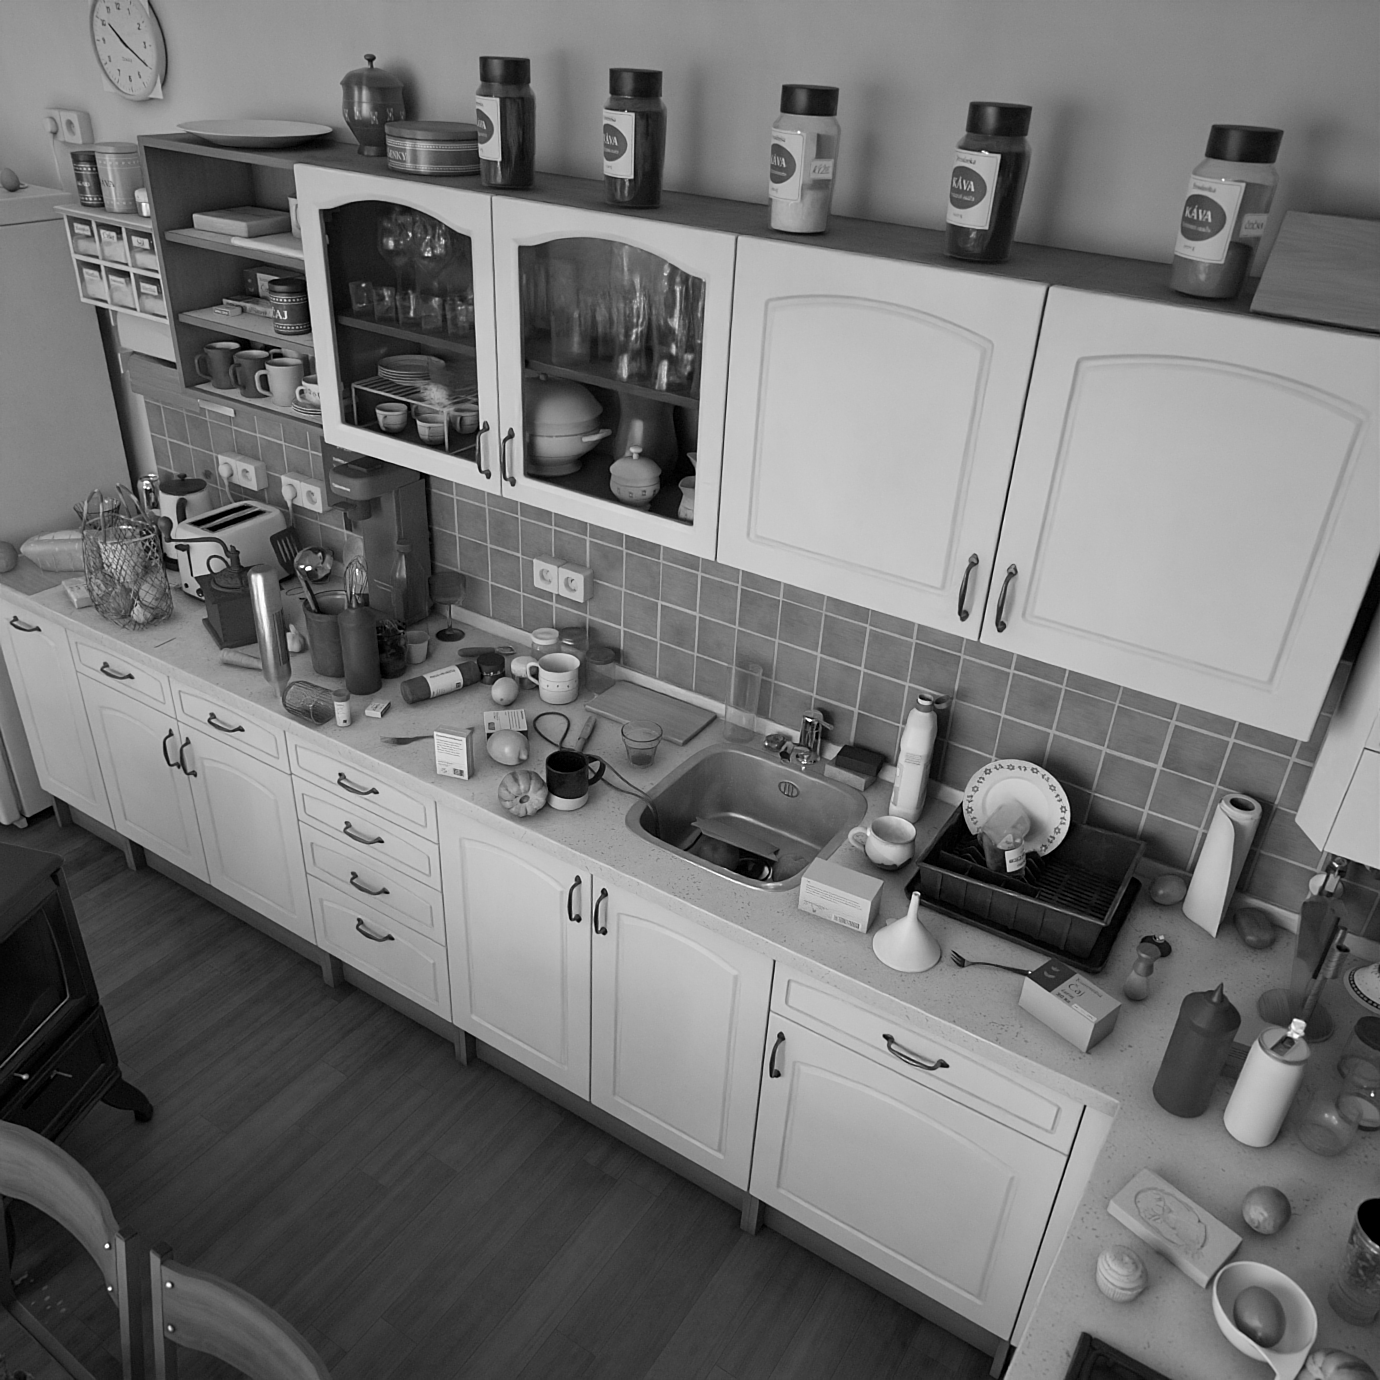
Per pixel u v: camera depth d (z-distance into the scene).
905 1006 1.939
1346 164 1.651
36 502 3.245
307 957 3.138
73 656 3.031
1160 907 2.180
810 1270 2.443
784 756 2.292
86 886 3.341
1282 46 1.635
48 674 3.149
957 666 2.310
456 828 2.442
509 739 2.433
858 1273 2.422
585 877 2.281
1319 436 1.531
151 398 3.363
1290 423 1.543
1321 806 1.804
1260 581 1.644
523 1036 2.630
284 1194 2.533
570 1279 2.399
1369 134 1.623
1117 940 2.096
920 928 2.010
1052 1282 1.524
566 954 2.424
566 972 2.450
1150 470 1.663
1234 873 2.080
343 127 2.589
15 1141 1.709
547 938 2.430
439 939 2.651
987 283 1.677
